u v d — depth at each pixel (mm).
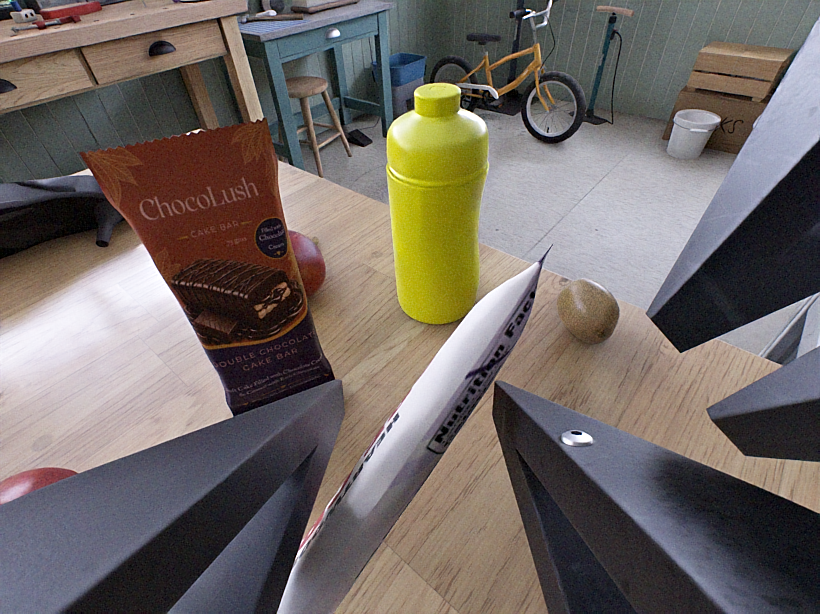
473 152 266
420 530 245
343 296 397
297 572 77
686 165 2339
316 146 2353
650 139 2605
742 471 261
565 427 67
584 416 71
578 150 2542
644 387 308
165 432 300
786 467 261
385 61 2517
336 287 407
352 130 2945
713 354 327
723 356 325
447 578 227
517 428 80
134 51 1492
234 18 1686
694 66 2327
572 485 56
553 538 68
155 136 2159
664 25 2544
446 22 3422
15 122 1740
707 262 58
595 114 2943
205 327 236
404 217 300
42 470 223
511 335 81
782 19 2219
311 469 82
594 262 1763
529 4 2956
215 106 2324
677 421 287
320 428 86
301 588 76
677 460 54
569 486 57
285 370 281
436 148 259
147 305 401
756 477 258
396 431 80
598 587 62
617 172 2319
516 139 2702
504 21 3127
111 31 1378
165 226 193
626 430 284
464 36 3393
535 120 2917
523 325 83
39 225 466
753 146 57
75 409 318
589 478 51
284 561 71
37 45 1261
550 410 75
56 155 1887
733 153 2411
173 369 342
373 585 226
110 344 366
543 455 67
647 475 50
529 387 313
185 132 2262
